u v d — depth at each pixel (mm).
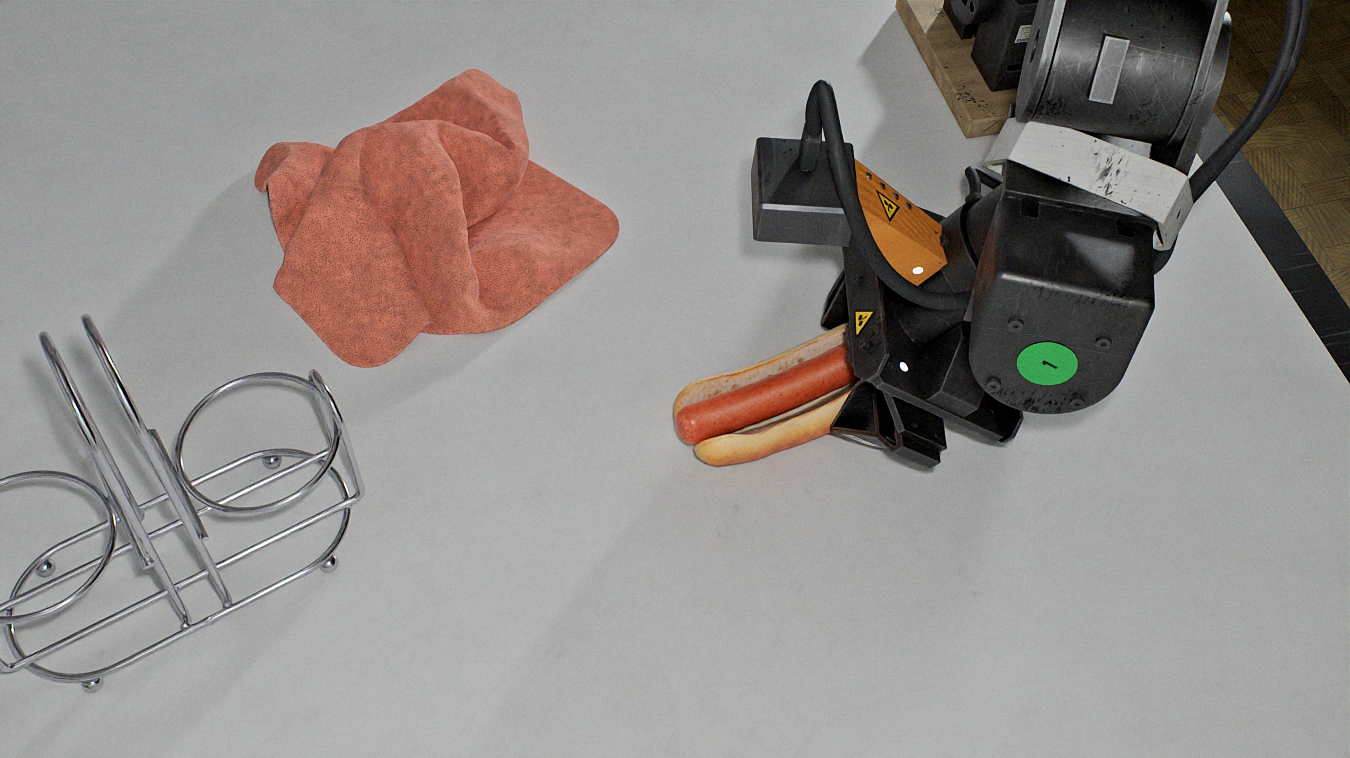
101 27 826
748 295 721
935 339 597
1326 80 1956
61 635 588
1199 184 535
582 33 841
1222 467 668
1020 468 663
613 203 756
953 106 807
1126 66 485
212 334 690
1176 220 522
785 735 576
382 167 723
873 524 640
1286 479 666
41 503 627
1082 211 517
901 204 571
